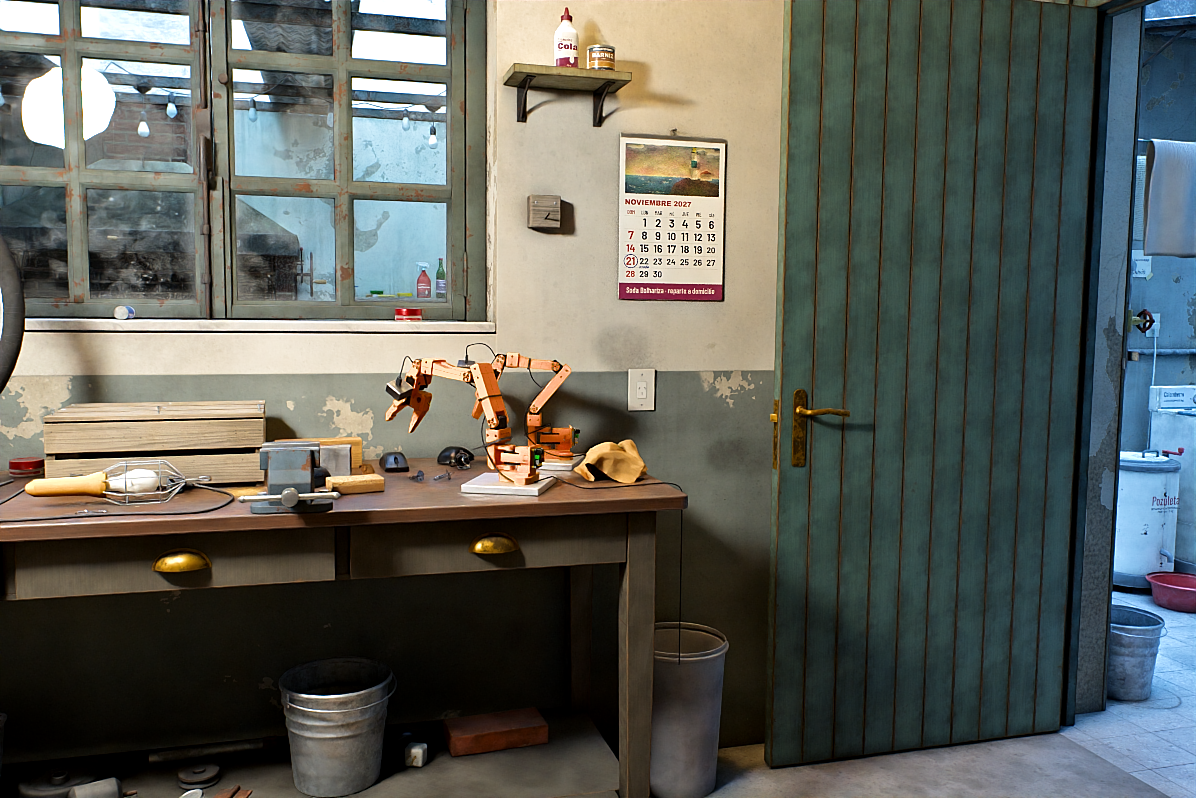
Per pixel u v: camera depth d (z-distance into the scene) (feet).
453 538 6.521
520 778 7.384
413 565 6.463
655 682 8.297
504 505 6.448
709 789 8.511
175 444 6.757
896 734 9.313
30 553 5.833
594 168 8.586
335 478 6.776
